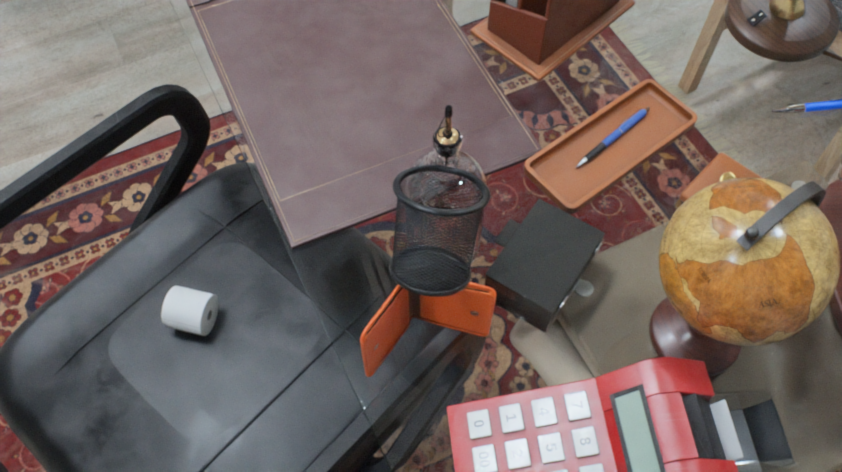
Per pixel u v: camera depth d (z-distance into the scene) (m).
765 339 0.709
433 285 0.793
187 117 1.232
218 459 1.039
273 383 1.089
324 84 1.080
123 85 2.096
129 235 1.240
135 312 1.146
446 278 0.805
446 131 0.769
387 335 0.846
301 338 1.123
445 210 0.723
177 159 1.284
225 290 1.163
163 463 1.039
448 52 1.107
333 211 0.972
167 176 1.290
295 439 1.057
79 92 2.086
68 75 2.117
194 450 1.044
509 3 1.077
